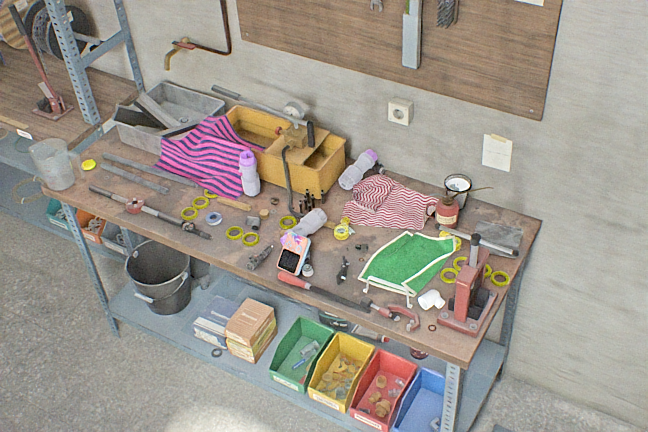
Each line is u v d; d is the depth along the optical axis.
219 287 3.221
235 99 2.573
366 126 2.591
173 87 2.924
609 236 2.368
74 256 3.640
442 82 2.294
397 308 2.203
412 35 2.198
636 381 2.718
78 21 2.841
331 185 2.601
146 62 2.964
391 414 2.654
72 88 3.048
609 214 2.315
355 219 2.497
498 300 2.233
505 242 2.376
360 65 2.412
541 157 2.308
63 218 3.623
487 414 2.938
